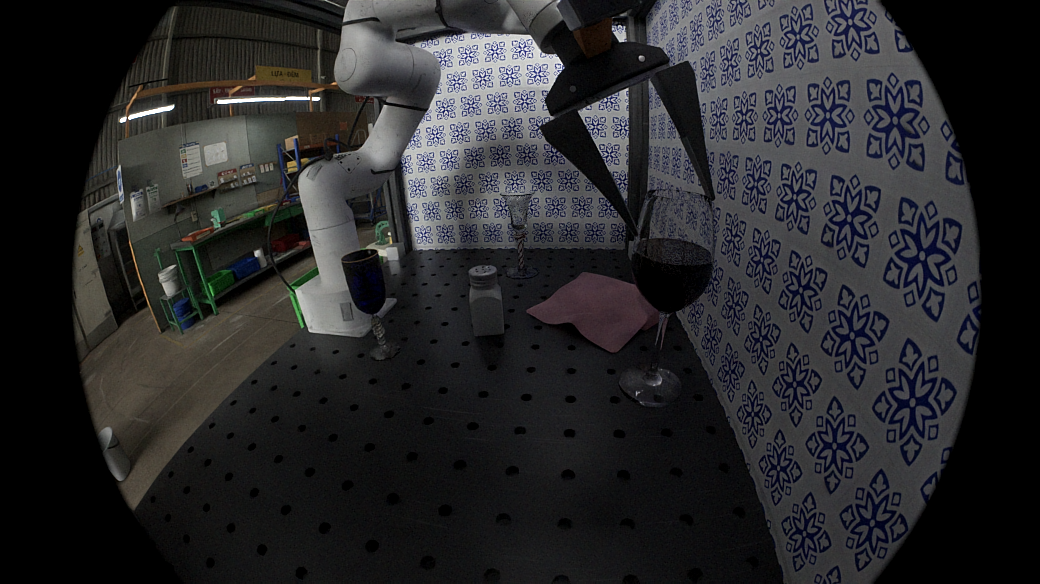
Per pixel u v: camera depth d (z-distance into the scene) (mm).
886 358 102
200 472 207
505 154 740
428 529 212
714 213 351
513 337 470
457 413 336
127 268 2602
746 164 263
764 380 235
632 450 279
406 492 243
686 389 347
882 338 107
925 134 59
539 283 638
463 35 620
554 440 299
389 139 470
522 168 750
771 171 221
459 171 769
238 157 3007
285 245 3759
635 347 432
